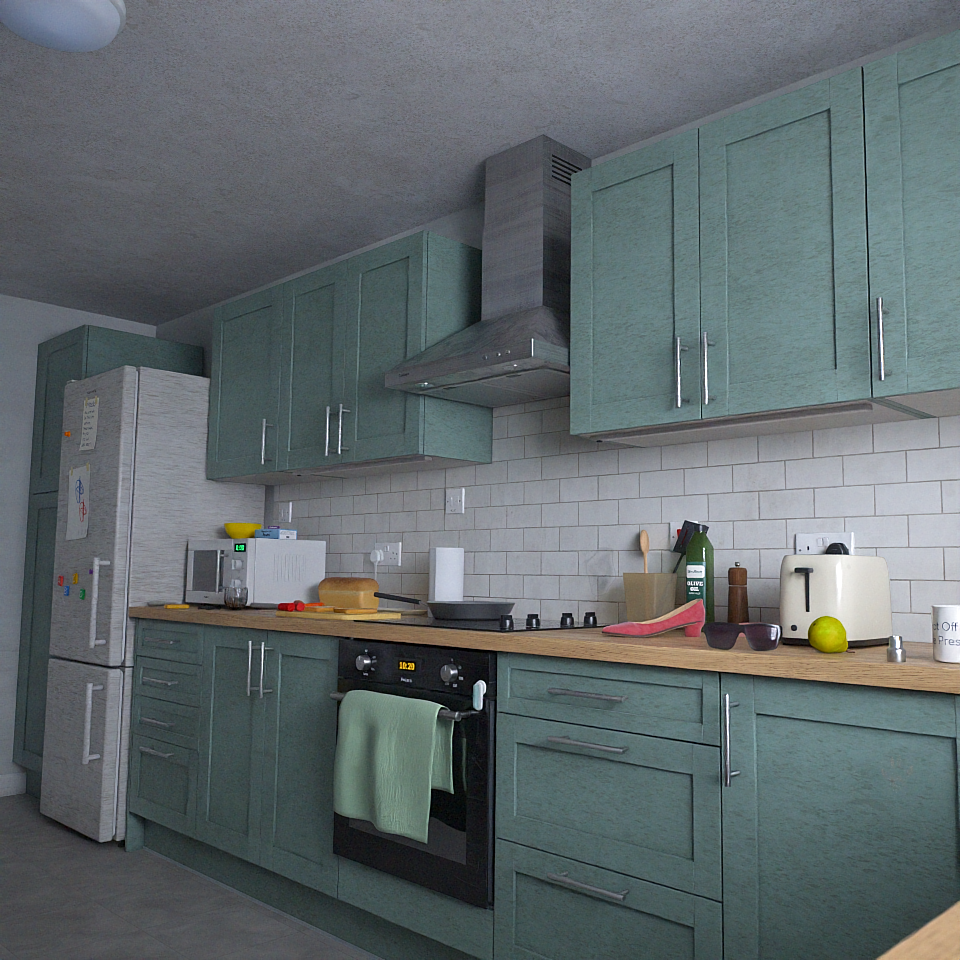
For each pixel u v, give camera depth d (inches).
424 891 92.00
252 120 106.43
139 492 143.39
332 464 126.89
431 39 89.81
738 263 85.20
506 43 90.32
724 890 69.42
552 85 97.95
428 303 116.57
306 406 132.49
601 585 108.71
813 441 91.83
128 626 140.90
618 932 76.07
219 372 150.16
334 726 104.31
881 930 61.62
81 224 139.26
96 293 174.02
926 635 82.94
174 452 147.88
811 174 80.83
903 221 74.87
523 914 83.28
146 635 138.63
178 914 112.58
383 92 99.84
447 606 107.83
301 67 95.11
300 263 155.56
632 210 94.26
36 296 176.45
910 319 73.88
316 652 107.82
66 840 142.62
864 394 75.68
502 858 85.15
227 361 149.25
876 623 77.09
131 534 142.31
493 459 122.83
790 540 92.69
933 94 74.02
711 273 86.76
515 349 95.80
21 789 171.94
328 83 98.15
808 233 80.59
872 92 77.24
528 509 117.74
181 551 147.69
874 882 62.18
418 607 130.91
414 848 92.26
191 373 177.85
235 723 119.40
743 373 83.93
